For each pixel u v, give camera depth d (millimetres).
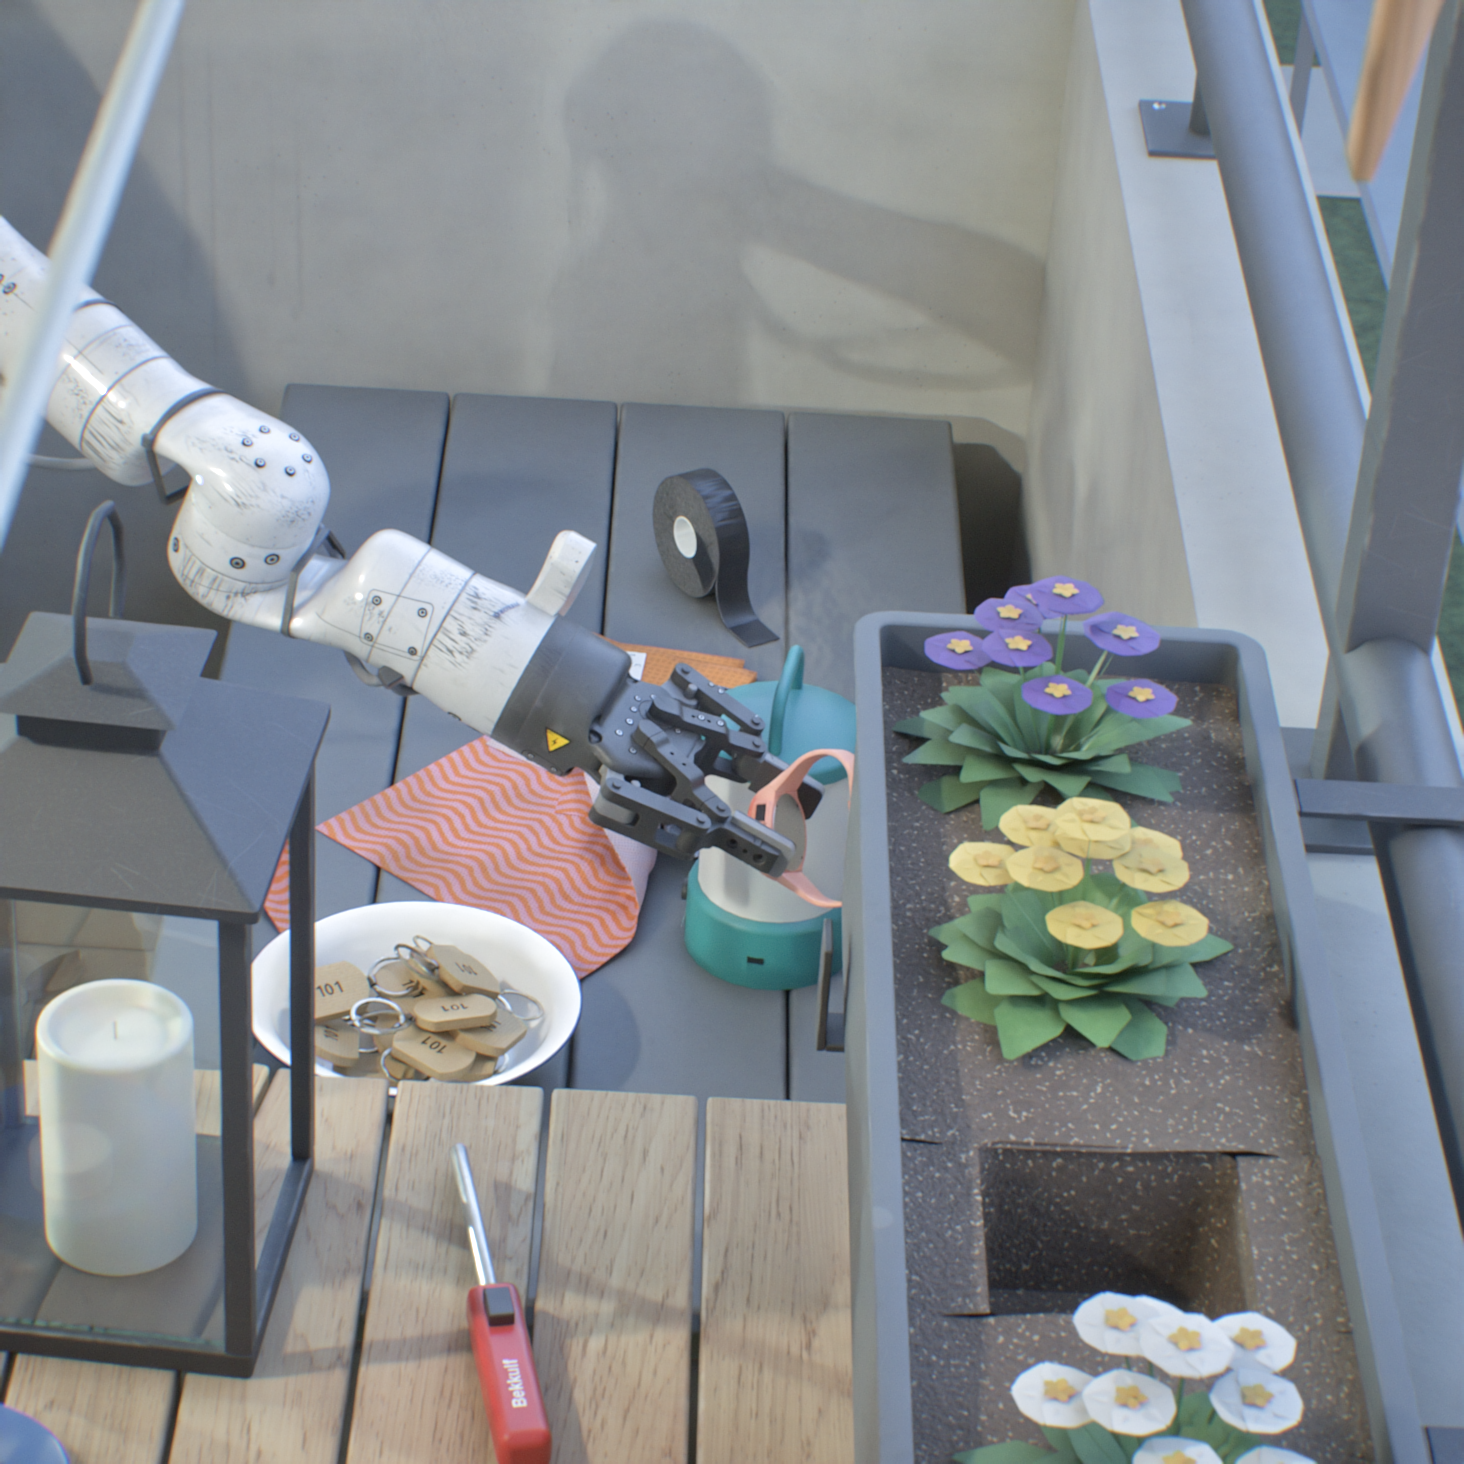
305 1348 1717
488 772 2421
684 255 2830
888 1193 1358
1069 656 1695
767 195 2803
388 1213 1798
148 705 1566
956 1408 1298
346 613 2014
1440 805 1617
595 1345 1730
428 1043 2119
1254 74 2282
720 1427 1690
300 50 2747
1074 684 1585
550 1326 1739
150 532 2962
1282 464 2084
